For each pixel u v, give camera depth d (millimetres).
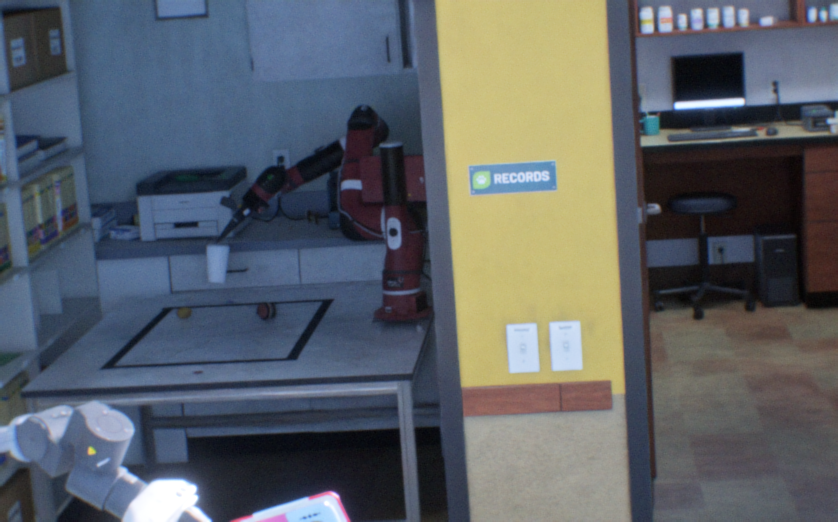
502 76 4198
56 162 6874
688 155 9367
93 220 7572
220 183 7406
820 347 8695
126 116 7881
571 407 4318
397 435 7552
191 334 6585
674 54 9873
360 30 7409
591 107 4197
